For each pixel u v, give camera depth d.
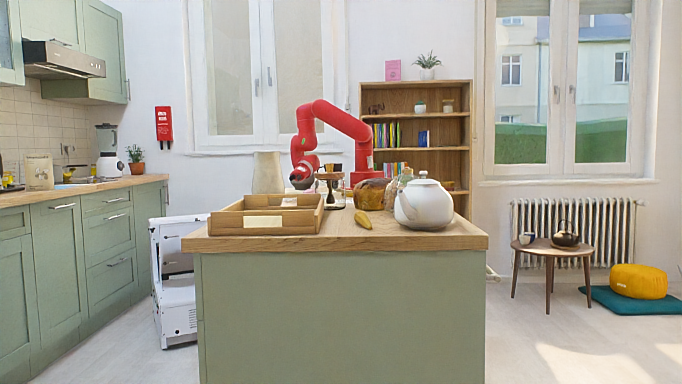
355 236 1.044
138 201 3.259
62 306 2.405
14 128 2.873
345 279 1.074
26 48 2.493
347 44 3.506
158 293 2.603
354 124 1.869
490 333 2.688
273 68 3.625
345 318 1.083
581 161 12.558
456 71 3.521
